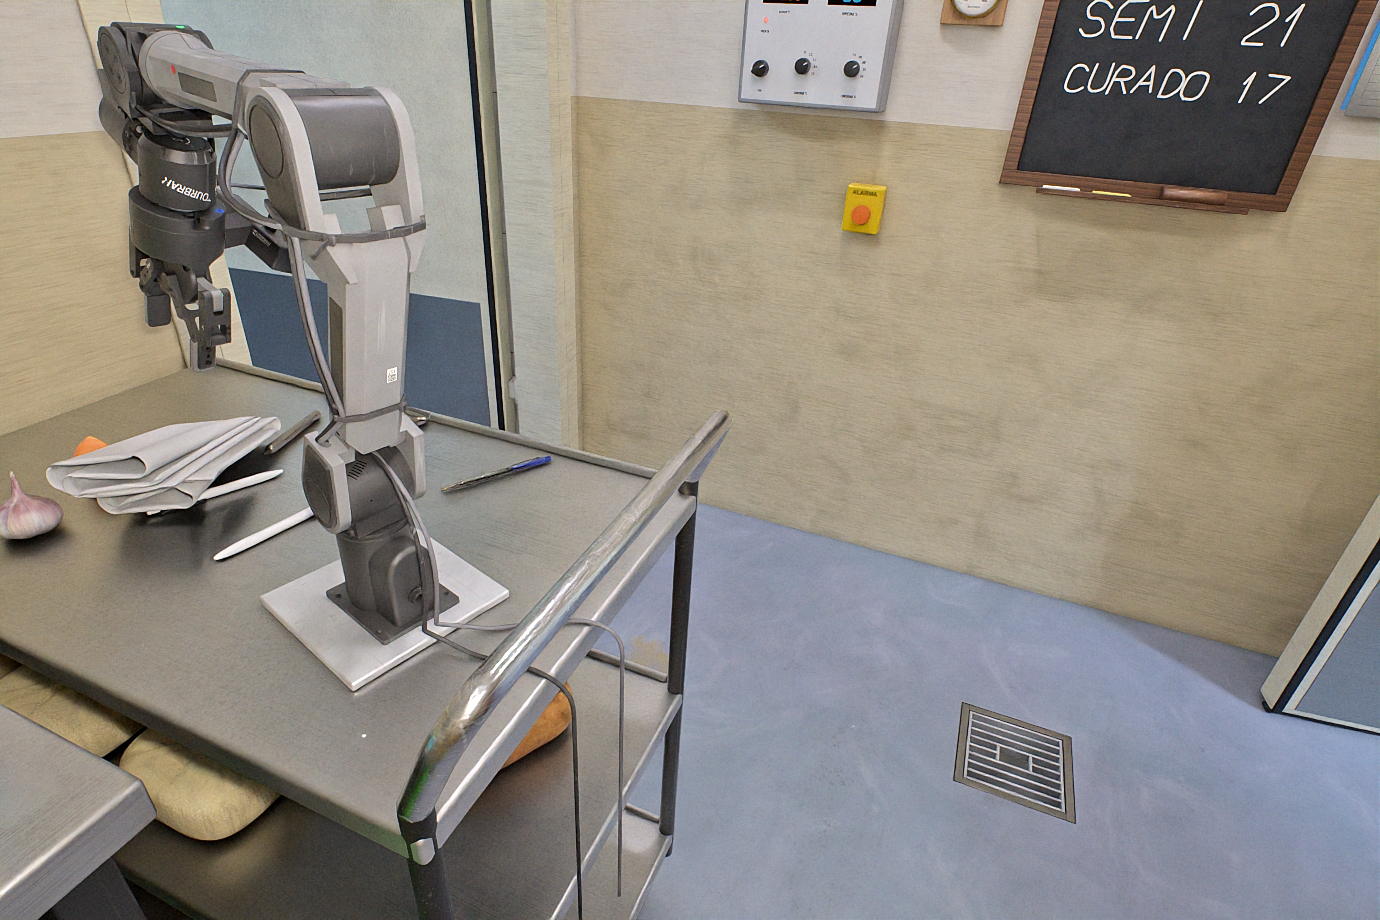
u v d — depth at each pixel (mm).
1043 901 1353
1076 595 2094
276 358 2662
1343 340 1596
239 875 812
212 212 692
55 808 466
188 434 831
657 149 2006
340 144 455
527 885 817
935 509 2149
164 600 695
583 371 2429
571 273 2215
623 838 1221
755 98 1756
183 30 595
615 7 1887
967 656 1899
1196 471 1827
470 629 680
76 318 1021
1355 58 1399
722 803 1499
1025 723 1715
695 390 2292
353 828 529
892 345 1988
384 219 503
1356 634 1624
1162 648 1958
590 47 1956
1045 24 1544
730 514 2424
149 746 866
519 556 778
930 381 1990
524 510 854
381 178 493
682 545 936
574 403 2426
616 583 746
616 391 2412
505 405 2483
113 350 1076
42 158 943
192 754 862
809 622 1984
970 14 1581
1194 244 1625
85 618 669
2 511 742
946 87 1679
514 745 596
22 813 462
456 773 547
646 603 2021
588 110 2034
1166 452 1835
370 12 1995
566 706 966
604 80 1980
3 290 937
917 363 1982
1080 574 2062
